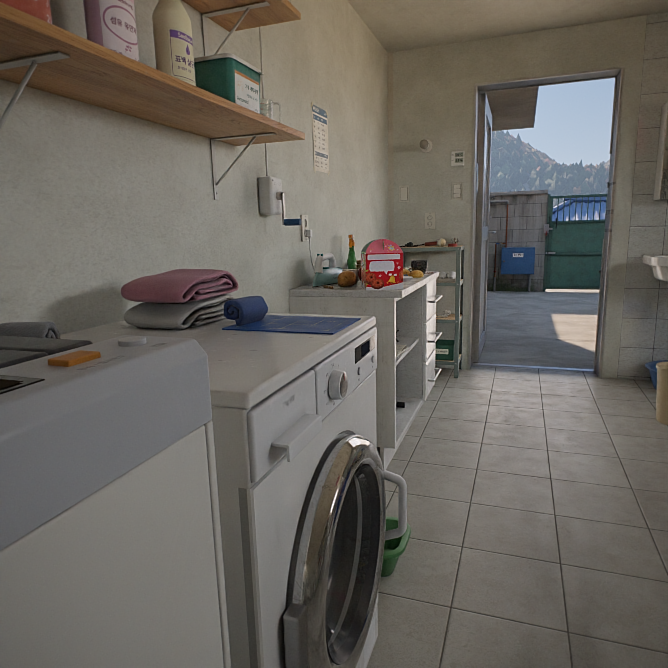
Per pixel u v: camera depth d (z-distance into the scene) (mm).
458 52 3527
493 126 6886
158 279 1096
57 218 1125
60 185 1129
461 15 3073
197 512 442
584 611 1430
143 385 372
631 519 1869
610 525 1835
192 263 1595
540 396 3249
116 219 1289
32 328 851
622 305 3488
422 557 1685
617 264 3451
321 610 778
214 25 1654
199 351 442
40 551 296
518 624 1390
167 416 399
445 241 3606
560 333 5136
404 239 3893
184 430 420
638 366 3526
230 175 1781
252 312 1082
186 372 420
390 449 2381
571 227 8171
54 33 797
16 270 1039
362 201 3255
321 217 2602
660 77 3179
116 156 1281
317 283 2282
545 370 3832
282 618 757
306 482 824
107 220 1261
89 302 1219
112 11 1022
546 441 2567
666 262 3034
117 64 925
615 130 3354
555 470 2259
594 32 3248
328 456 894
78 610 324
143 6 1348
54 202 1117
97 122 1219
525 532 1807
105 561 344
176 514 415
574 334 5071
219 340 952
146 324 1085
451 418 2914
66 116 1137
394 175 3827
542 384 3495
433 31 3310
